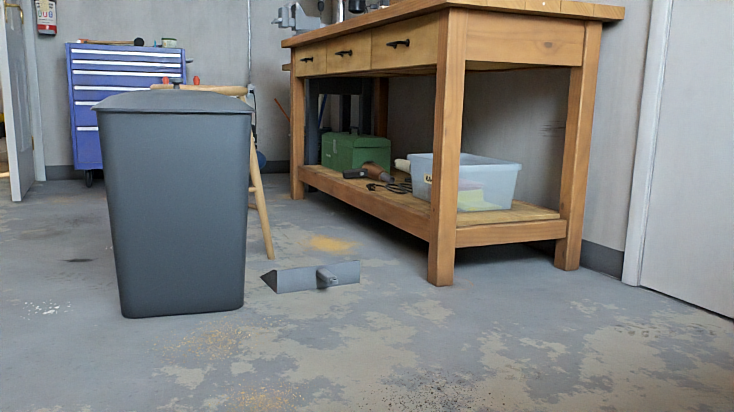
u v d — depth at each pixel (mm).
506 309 1639
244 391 1152
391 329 1479
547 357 1336
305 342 1389
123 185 1419
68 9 3692
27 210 2848
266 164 4378
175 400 1113
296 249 2232
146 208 1448
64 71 3746
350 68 2412
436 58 1760
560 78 2150
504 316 1585
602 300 1732
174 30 3959
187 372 1226
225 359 1290
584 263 2080
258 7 4149
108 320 1496
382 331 1465
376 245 2320
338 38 2523
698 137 1651
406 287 1811
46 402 1095
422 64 1842
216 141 1459
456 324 1521
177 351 1325
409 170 2742
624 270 1902
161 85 1862
